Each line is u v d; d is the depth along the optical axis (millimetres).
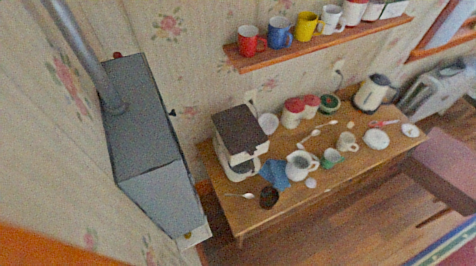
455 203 1517
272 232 1853
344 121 1529
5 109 178
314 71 1413
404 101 2237
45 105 243
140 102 463
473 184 1471
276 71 1257
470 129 2485
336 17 966
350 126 1489
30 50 255
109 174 365
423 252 1801
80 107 347
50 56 305
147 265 384
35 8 315
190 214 615
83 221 232
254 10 920
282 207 1205
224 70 1088
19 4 271
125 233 338
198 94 1130
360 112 1572
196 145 1395
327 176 1309
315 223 1901
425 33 1649
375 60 1637
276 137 1444
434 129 1703
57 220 191
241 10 895
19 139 181
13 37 230
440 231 1897
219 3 837
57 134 245
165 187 446
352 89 1695
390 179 1856
